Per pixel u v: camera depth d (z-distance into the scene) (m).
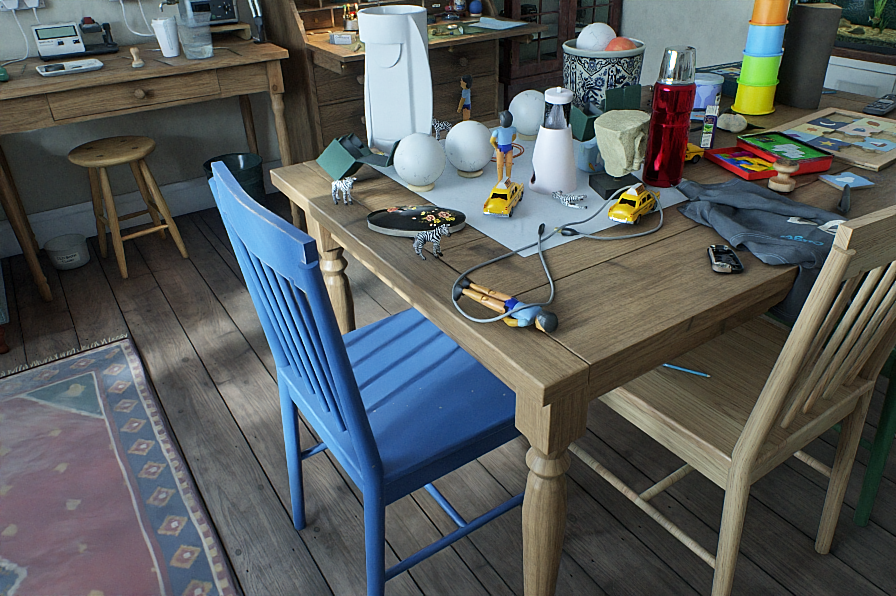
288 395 1.333
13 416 1.884
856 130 1.478
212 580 1.406
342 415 1.032
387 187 1.298
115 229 2.496
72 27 2.461
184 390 1.973
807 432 1.118
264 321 1.234
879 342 1.170
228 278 2.558
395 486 1.078
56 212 2.813
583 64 1.553
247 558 1.459
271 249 0.889
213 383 2.000
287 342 1.150
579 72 1.570
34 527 1.542
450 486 1.620
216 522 1.547
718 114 1.500
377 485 1.040
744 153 1.364
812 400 1.118
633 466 1.666
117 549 1.482
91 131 2.765
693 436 1.104
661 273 0.974
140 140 2.557
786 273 0.971
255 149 3.092
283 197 3.248
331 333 0.867
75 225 2.867
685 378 1.230
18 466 1.713
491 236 1.093
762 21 1.543
